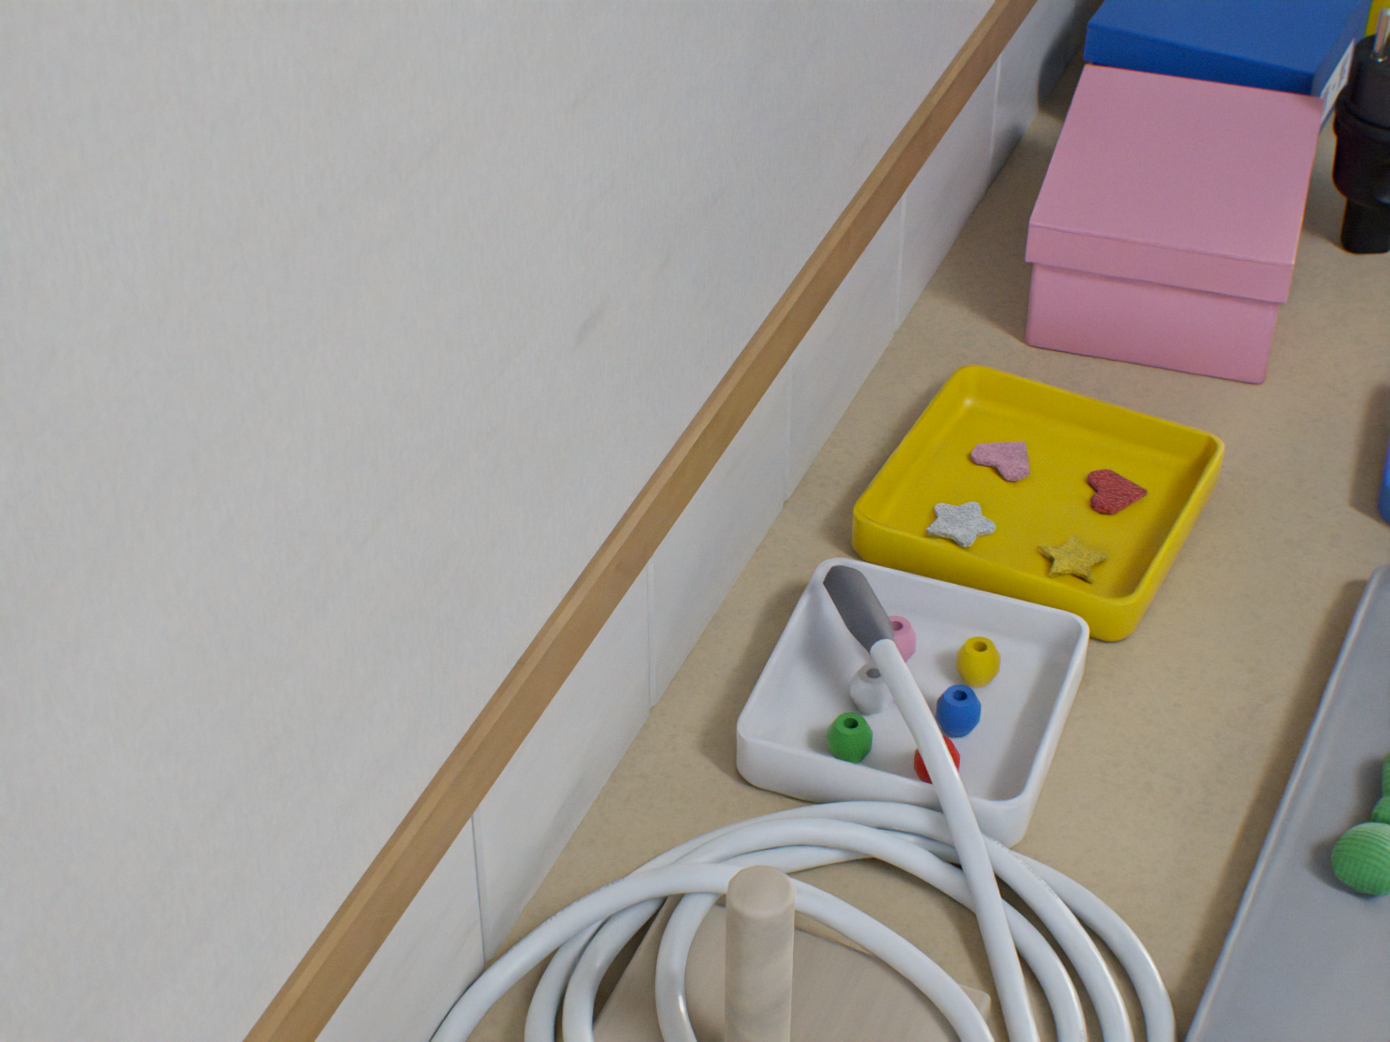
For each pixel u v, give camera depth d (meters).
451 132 0.486
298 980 0.518
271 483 0.453
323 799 0.511
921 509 0.767
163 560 0.424
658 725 0.695
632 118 0.574
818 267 0.735
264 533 0.456
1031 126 0.959
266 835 0.490
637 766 0.682
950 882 0.638
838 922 0.611
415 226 0.482
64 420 0.384
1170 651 0.720
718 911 0.625
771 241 0.697
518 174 0.521
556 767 0.636
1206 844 0.660
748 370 0.695
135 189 0.386
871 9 0.729
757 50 0.644
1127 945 0.622
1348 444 0.799
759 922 0.534
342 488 0.482
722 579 0.732
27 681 0.393
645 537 0.649
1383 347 0.842
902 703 0.661
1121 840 0.661
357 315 0.468
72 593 0.399
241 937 0.492
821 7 0.684
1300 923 0.634
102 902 0.435
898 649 0.702
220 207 0.411
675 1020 0.588
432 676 0.549
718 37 0.614
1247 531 0.764
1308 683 0.709
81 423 0.389
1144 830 0.664
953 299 0.864
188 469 0.424
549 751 0.628
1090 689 0.707
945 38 0.816
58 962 0.426
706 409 0.676
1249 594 0.740
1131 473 0.782
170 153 0.392
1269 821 0.666
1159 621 0.730
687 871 0.616
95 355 0.387
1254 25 0.914
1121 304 0.819
